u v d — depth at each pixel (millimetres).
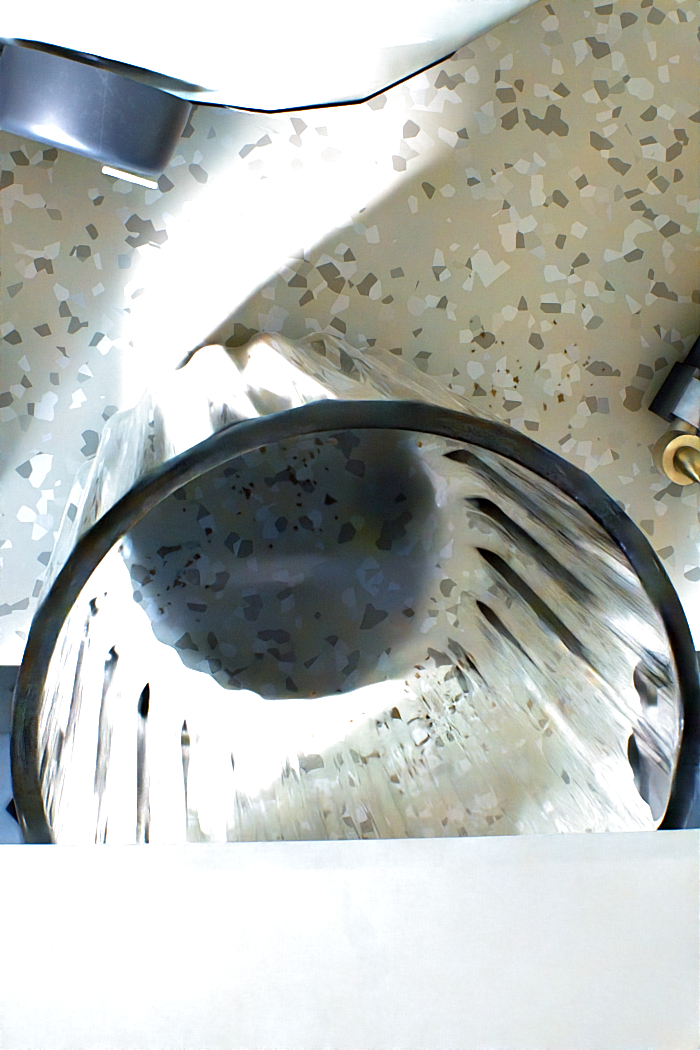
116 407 252
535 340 258
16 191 244
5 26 190
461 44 196
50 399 251
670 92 253
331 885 128
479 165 252
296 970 119
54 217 246
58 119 195
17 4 166
